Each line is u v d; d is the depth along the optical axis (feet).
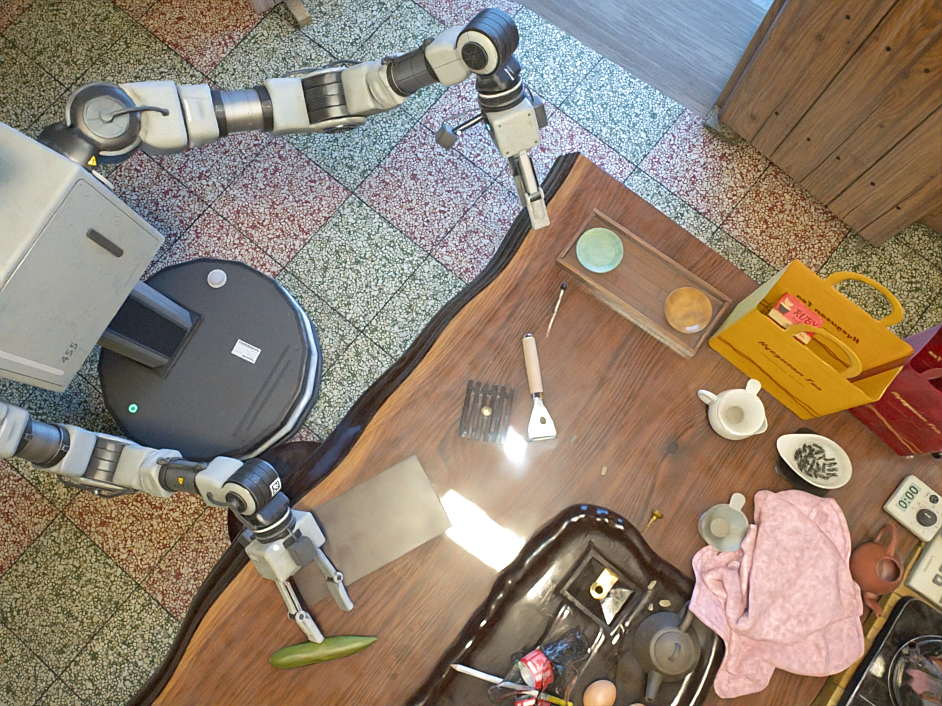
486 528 4.312
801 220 7.292
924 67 5.253
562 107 7.553
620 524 4.128
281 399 6.131
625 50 7.646
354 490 4.300
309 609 4.232
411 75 3.501
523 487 4.356
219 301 6.301
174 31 7.764
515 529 4.309
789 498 4.220
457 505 4.339
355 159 7.462
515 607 4.085
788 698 4.116
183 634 4.316
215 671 4.172
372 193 7.389
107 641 6.579
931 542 4.338
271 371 6.174
